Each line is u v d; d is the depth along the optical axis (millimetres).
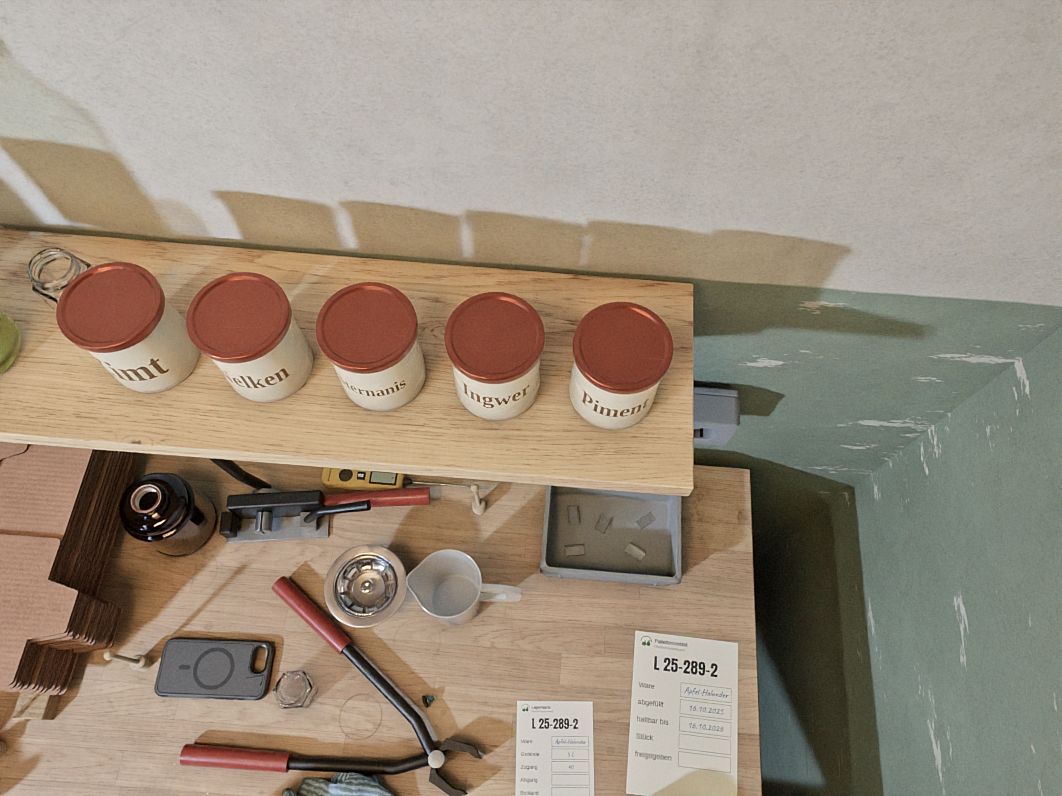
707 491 1227
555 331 768
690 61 559
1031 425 878
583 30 542
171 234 810
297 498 1143
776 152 635
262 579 1156
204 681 1086
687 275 805
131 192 750
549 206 720
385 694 1075
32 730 1068
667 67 565
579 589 1160
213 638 1121
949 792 988
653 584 1157
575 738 1078
